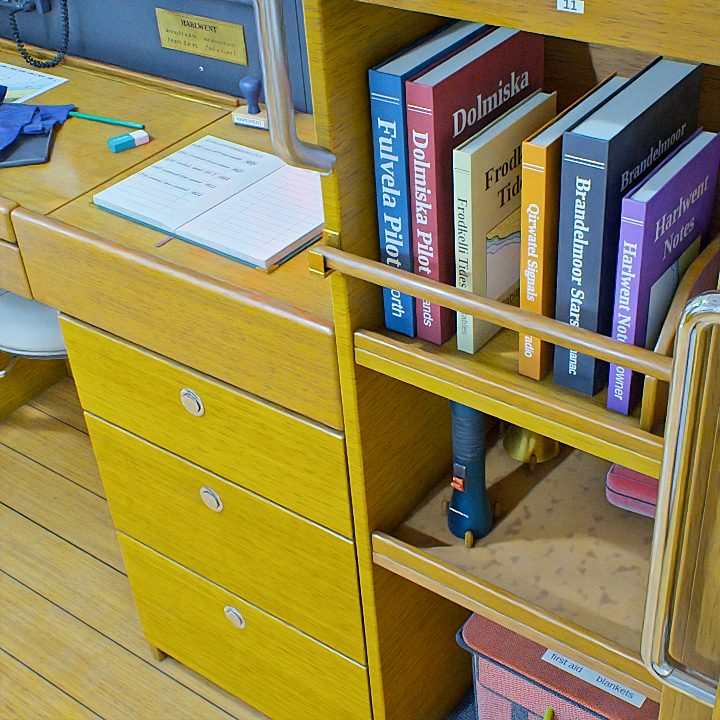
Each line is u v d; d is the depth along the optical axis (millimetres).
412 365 1075
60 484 2229
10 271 1445
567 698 1349
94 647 1891
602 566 1237
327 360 1143
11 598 1994
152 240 1355
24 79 1798
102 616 1945
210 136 1550
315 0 912
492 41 1030
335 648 1436
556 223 971
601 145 883
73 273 1354
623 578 1221
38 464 2283
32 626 1938
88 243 1303
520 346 1040
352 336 1107
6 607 1977
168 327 1289
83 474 2249
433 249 1044
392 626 1386
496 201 1030
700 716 606
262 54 893
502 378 1056
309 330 1136
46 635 1919
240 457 1339
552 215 960
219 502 1420
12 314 1773
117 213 1409
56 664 1868
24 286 1443
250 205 1381
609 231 934
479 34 1039
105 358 1412
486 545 1274
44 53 1867
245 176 1447
